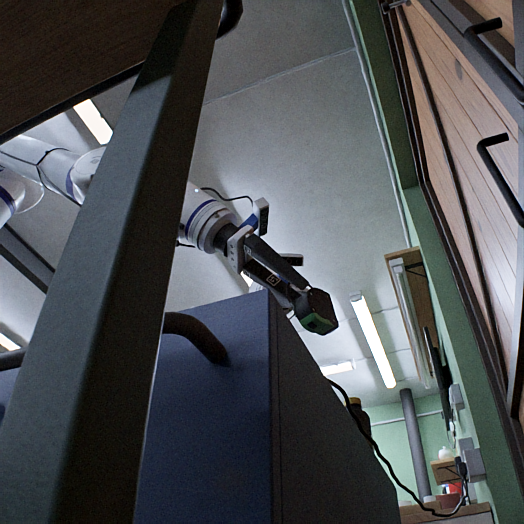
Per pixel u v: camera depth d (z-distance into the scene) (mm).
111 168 181
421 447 3952
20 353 468
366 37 1562
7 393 559
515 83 416
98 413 111
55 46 347
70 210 2624
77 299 133
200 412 431
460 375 1442
